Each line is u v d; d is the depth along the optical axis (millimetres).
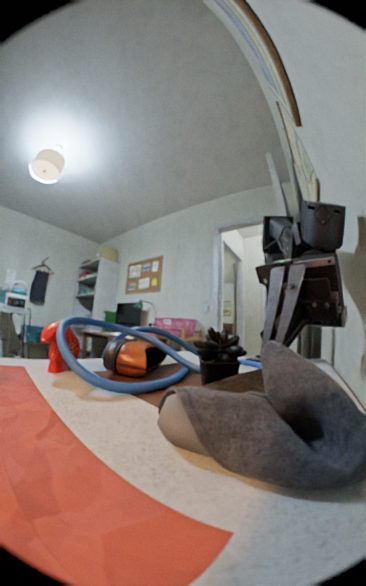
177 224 2557
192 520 51
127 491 69
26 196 1849
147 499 65
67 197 2092
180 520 51
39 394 174
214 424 108
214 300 2036
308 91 163
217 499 68
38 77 404
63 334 266
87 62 473
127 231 3205
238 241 3096
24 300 1340
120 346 345
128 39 368
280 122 755
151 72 693
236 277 3188
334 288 170
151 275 2630
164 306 2416
